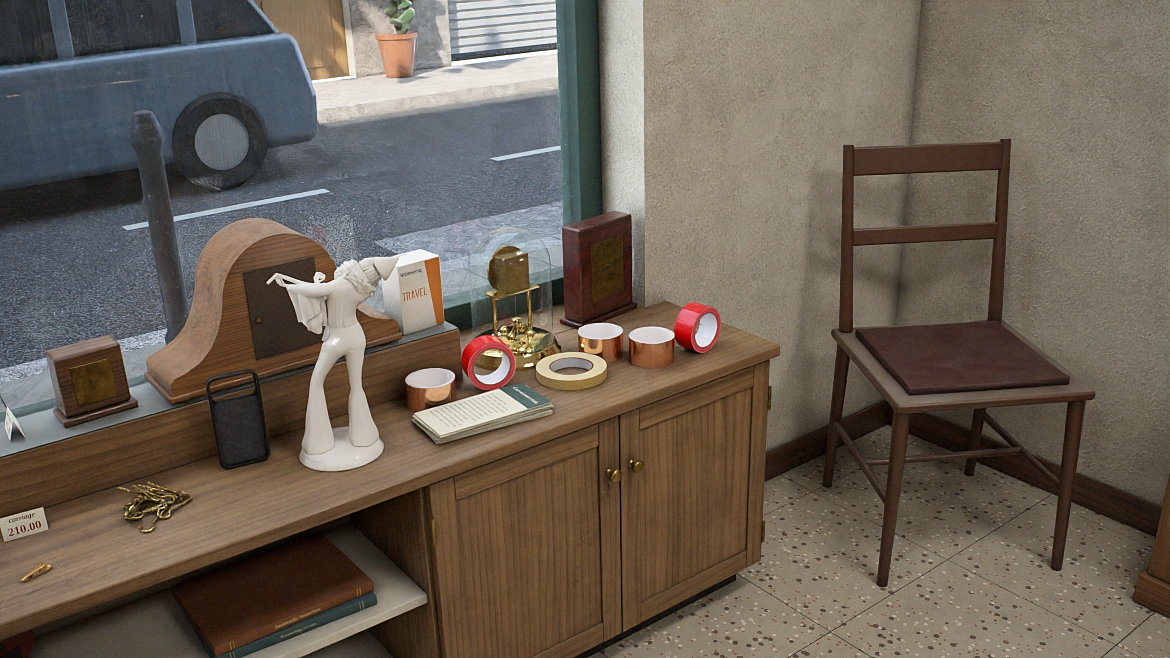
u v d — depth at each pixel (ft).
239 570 5.706
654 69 6.876
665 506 6.541
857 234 7.867
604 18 7.008
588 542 6.209
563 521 6.033
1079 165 7.629
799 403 8.852
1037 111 7.791
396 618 6.158
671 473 6.487
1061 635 6.800
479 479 5.543
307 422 5.368
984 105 8.136
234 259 5.280
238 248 5.331
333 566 5.725
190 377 5.288
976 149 7.784
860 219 8.658
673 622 7.089
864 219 8.691
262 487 5.173
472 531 5.635
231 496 5.097
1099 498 8.124
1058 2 7.444
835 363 8.193
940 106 8.458
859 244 7.890
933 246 8.852
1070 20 7.407
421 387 5.844
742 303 8.052
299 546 5.918
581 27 6.986
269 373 5.551
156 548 4.676
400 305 6.064
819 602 7.241
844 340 7.890
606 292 7.136
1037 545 7.789
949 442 9.184
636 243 7.332
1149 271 7.397
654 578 6.674
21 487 4.927
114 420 5.173
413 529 5.600
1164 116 7.043
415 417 5.736
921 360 7.358
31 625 4.244
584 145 7.280
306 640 5.313
